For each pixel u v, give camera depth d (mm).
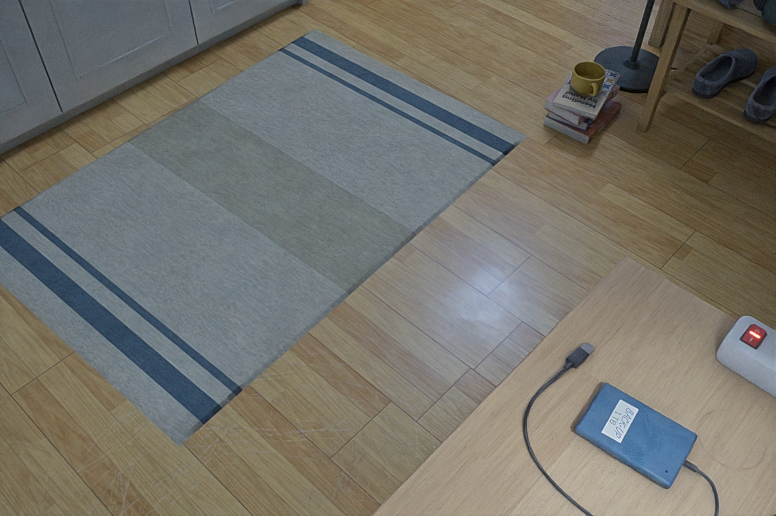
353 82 2486
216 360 1767
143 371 1745
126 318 1843
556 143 2305
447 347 1806
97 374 1743
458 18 2759
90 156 2237
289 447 1630
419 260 1986
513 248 2019
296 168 2207
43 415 1672
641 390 878
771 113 2121
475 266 1975
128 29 2276
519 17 2769
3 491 1556
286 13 2765
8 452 1613
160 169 2196
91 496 1551
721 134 2344
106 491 1559
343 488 1570
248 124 2336
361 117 2367
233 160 2226
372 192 2145
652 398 871
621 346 918
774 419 856
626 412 843
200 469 1594
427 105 2411
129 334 1812
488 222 2081
